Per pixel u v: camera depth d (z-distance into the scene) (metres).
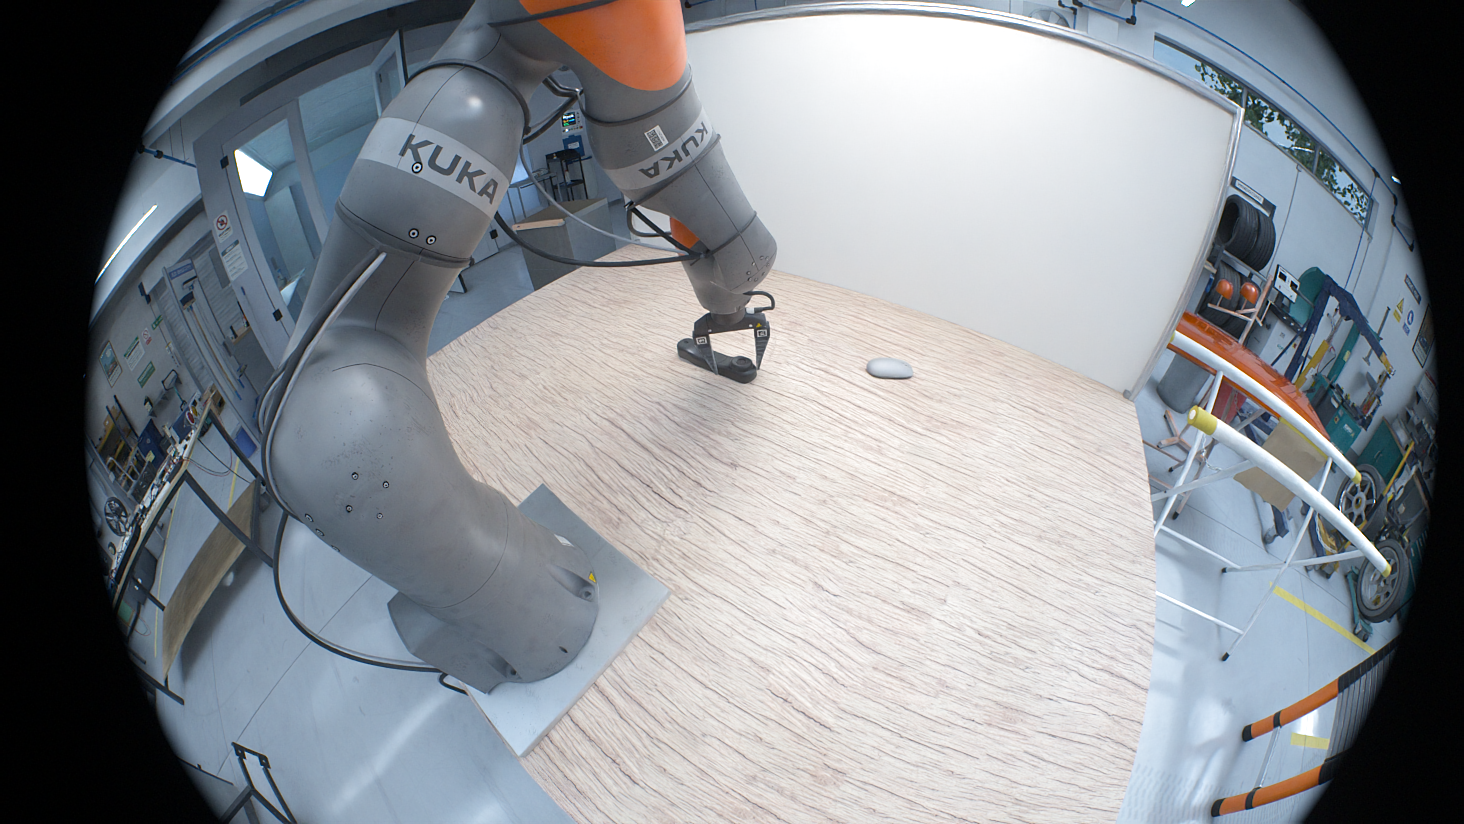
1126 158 0.498
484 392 0.842
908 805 0.288
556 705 0.366
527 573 0.367
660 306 1.102
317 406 0.146
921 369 0.863
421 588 0.238
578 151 4.358
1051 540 0.529
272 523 1.173
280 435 0.128
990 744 0.326
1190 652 0.767
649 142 0.324
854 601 0.493
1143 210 0.536
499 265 3.732
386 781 0.532
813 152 0.942
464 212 0.207
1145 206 0.527
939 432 0.718
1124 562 0.472
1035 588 0.474
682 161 0.360
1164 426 1.690
